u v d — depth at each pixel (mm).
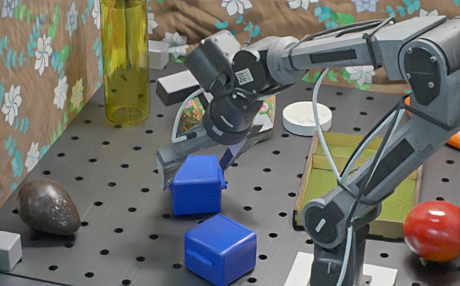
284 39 1447
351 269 1478
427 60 1255
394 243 1662
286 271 1606
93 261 1620
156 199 1748
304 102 1952
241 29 2042
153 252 1639
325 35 1433
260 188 1779
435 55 1246
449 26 1281
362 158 1838
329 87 2038
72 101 1926
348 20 1976
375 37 1318
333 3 1969
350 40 1353
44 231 1657
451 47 1256
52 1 1789
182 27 2073
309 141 1889
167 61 2106
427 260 1630
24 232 1675
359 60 1349
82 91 1961
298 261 1611
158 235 1672
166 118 1945
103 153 1853
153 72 2077
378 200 1423
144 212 1719
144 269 1607
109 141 1883
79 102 1956
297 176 1810
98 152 1855
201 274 1586
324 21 1990
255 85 1471
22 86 1735
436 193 1768
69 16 1860
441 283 1587
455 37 1266
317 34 1434
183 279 1589
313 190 1763
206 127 1580
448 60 1248
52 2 1790
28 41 1730
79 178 1799
